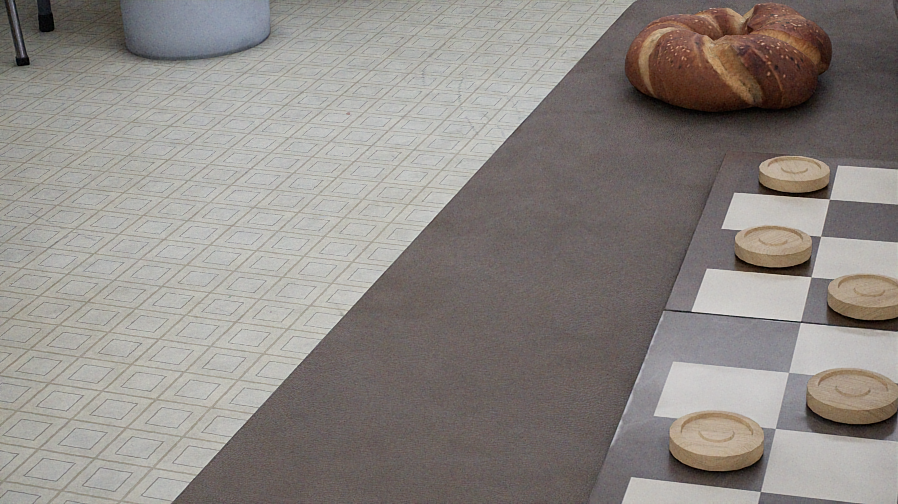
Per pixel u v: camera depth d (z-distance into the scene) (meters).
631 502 0.586
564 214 0.812
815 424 0.629
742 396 0.649
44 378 2.256
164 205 2.763
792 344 0.684
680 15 0.978
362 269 2.526
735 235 0.779
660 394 0.652
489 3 3.706
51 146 3.014
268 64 3.382
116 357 2.302
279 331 2.356
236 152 2.962
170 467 2.049
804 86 0.919
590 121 0.922
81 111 3.171
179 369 2.267
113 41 3.544
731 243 0.772
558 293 0.737
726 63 0.916
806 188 0.818
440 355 0.690
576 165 0.867
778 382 0.657
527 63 3.341
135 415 2.162
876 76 0.973
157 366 2.276
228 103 3.186
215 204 2.760
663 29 0.952
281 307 2.422
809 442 0.618
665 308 0.716
